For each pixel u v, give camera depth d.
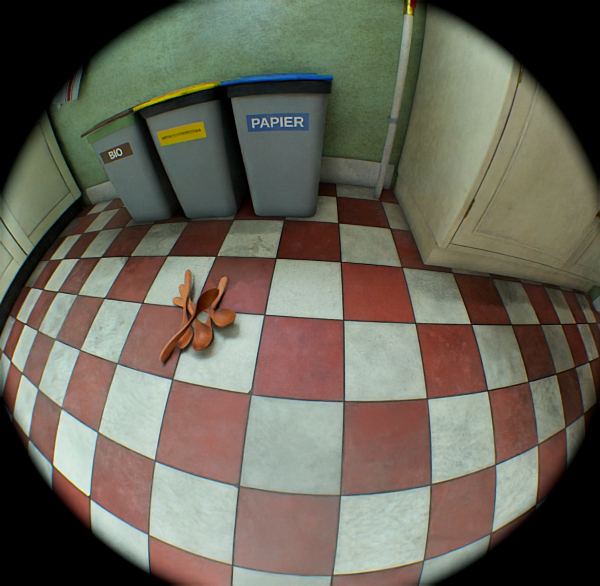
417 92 0.458
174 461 0.283
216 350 0.417
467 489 0.237
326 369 0.399
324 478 0.284
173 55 0.384
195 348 0.399
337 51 0.415
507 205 0.330
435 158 0.447
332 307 0.479
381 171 0.669
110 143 0.408
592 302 0.477
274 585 0.151
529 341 0.408
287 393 0.372
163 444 0.299
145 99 0.502
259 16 0.311
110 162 0.462
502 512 0.178
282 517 0.241
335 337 0.438
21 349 0.347
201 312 0.468
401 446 0.309
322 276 0.530
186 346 0.419
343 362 0.407
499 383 0.356
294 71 0.484
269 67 0.471
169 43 0.338
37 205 0.506
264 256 0.569
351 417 0.345
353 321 0.459
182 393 0.361
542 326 0.432
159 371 0.382
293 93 0.360
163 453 0.289
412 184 0.606
